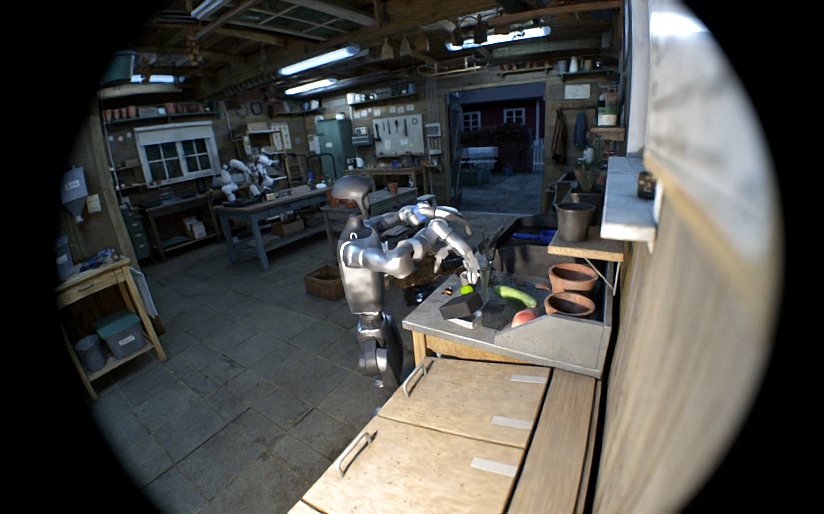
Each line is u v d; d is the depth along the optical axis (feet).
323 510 1.877
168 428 5.427
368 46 13.737
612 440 1.576
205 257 15.207
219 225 19.074
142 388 6.467
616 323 2.662
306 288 10.545
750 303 0.220
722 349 0.473
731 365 0.423
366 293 3.547
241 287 11.471
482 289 3.677
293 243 16.169
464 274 4.056
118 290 7.537
